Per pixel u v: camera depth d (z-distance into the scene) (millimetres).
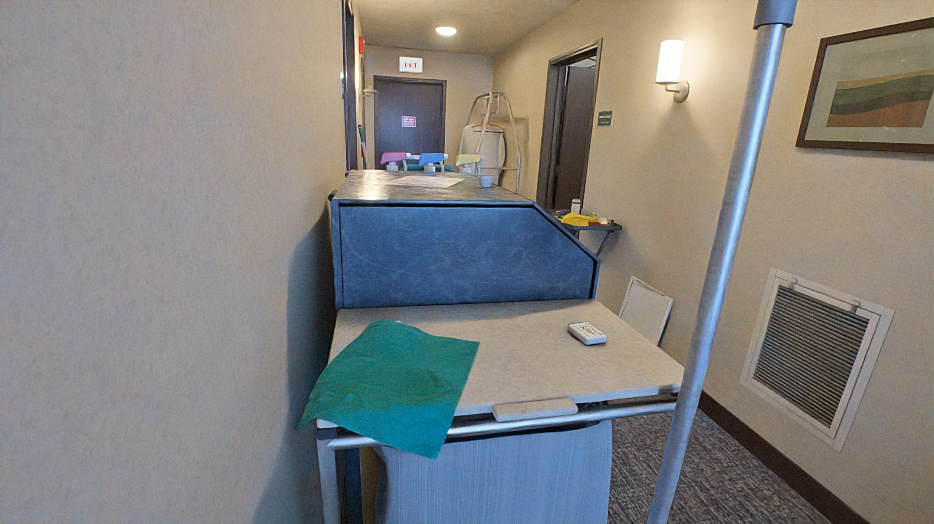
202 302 321
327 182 1175
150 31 248
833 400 1499
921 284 1219
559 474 567
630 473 1686
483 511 564
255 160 472
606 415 516
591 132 3170
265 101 517
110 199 209
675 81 2130
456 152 6011
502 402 475
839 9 1424
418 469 517
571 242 766
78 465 180
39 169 163
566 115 4004
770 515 1500
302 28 787
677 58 2101
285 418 595
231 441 375
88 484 186
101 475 196
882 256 1322
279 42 595
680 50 2093
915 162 1227
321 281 1014
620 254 2832
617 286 2875
